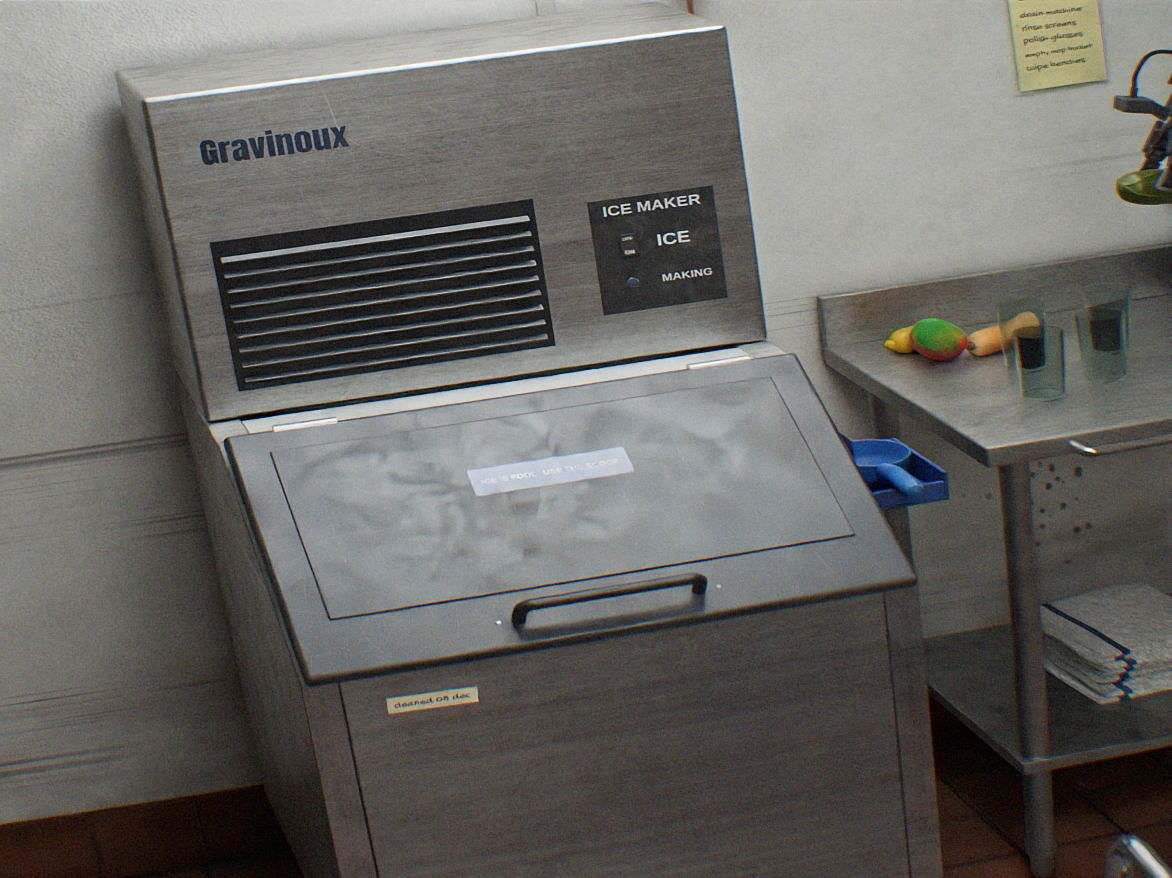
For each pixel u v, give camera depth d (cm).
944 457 433.1
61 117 390.9
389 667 331.2
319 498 351.0
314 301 370.0
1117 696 401.3
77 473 405.8
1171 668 403.4
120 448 406.1
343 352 371.8
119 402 404.1
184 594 414.4
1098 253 428.7
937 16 412.5
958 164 419.8
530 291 375.4
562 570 342.3
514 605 338.3
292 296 368.7
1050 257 427.2
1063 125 421.5
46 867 421.8
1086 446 367.0
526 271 374.6
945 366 404.1
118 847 423.2
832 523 348.3
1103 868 391.9
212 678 419.1
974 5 413.2
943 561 438.3
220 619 416.6
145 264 399.2
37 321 398.3
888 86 414.0
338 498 351.0
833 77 411.9
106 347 401.4
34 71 388.3
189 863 426.4
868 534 347.3
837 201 417.5
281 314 368.9
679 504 350.6
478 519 348.5
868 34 411.1
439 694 336.0
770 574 342.3
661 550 344.8
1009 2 413.6
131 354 402.4
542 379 377.4
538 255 374.3
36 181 392.7
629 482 353.4
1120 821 406.7
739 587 340.7
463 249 372.0
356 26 395.6
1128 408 374.2
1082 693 405.7
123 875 424.9
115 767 420.1
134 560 411.3
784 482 353.6
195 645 417.0
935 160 418.8
